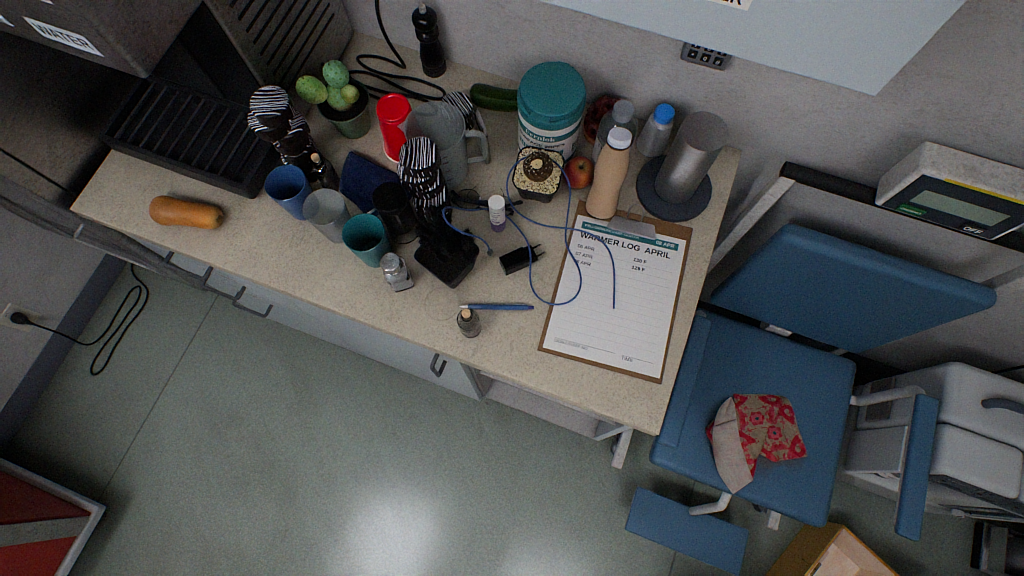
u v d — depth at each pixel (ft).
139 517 5.666
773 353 4.518
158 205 3.272
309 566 5.496
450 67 3.793
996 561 5.173
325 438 5.891
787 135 3.291
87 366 6.182
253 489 5.737
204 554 5.545
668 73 3.192
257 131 2.971
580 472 5.741
